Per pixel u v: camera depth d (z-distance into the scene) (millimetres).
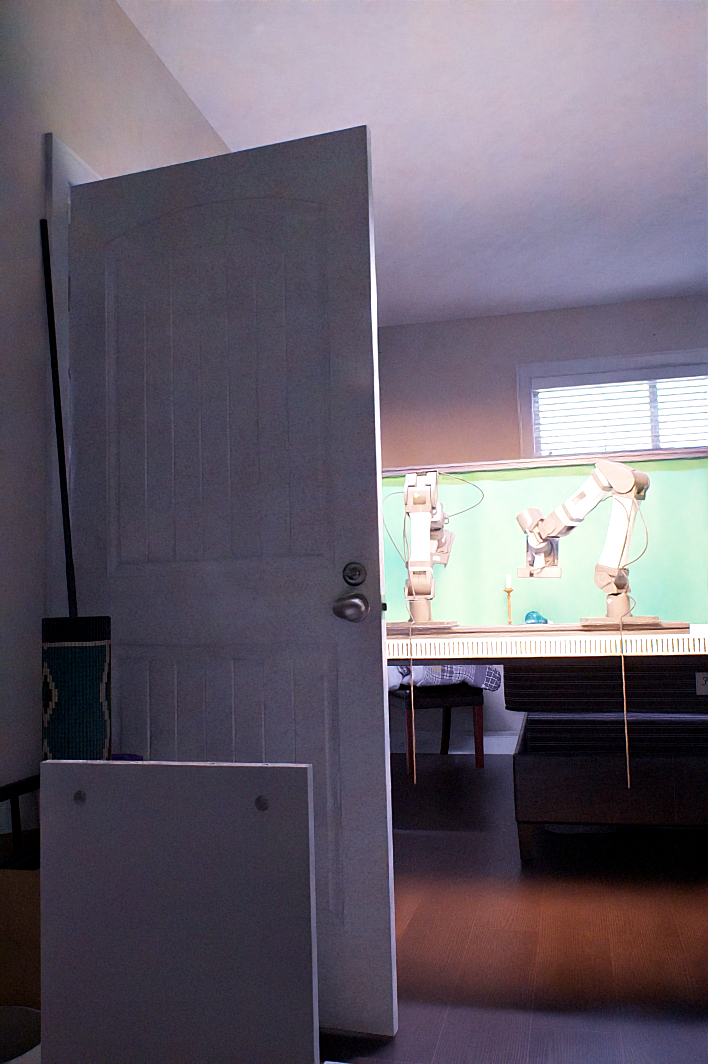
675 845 3337
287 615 2043
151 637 2153
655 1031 1914
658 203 4093
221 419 2137
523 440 5528
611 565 2361
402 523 3285
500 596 3182
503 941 2446
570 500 2466
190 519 2146
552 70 3038
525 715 4291
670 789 3093
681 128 3439
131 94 2699
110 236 2267
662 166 3740
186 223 2204
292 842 823
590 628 2311
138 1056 844
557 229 4352
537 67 3018
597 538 3119
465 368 5660
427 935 2507
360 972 1933
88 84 2449
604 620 2335
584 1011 2017
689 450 3024
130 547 2195
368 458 2004
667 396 5420
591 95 3196
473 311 5553
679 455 3031
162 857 853
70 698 1765
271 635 2052
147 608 2162
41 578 2126
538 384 5550
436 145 3518
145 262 2237
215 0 2639
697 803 3071
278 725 2038
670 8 2731
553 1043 1876
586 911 2662
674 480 3072
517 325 5600
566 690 3280
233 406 2129
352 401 2026
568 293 5272
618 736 3209
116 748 2173
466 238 4431
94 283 2273
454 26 2790
